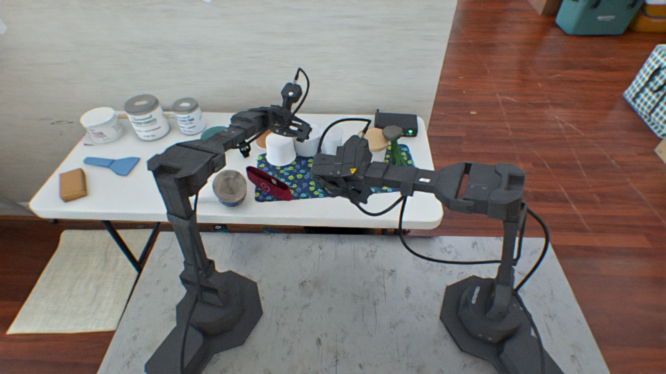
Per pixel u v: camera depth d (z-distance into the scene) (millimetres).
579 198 1988
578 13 3209
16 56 1248
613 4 3130
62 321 1548
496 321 761
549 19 3622
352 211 996
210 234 1031
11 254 1799
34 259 1776
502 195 538
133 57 1229
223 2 1079
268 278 931
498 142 2326
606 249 1759
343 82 1260
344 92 1290
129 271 1713
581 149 2266
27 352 1470
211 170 616
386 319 852
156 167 580
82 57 1239
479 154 2250
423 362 785
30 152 1601
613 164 2168
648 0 3209
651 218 1884
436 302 879
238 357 799
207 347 797
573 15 3263
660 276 1655
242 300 849
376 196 1032
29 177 1730
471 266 945
